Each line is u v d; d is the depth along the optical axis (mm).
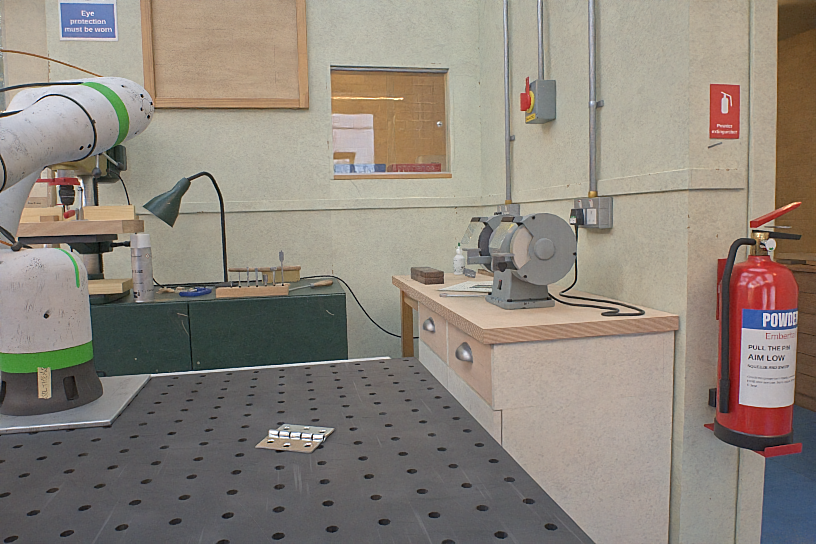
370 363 1133
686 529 1294
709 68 1207
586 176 1658
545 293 1440
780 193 3909
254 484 617
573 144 1727
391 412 841
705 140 1219
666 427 1294
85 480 632
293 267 2360
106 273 2332
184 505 573
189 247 2387
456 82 2550
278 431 751
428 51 2514
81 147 924
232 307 1885
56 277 845
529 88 1865
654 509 1307
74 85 974
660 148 1310
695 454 1281
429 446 711
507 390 1209
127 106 1025
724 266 1237
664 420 1292
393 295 2575
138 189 2329
